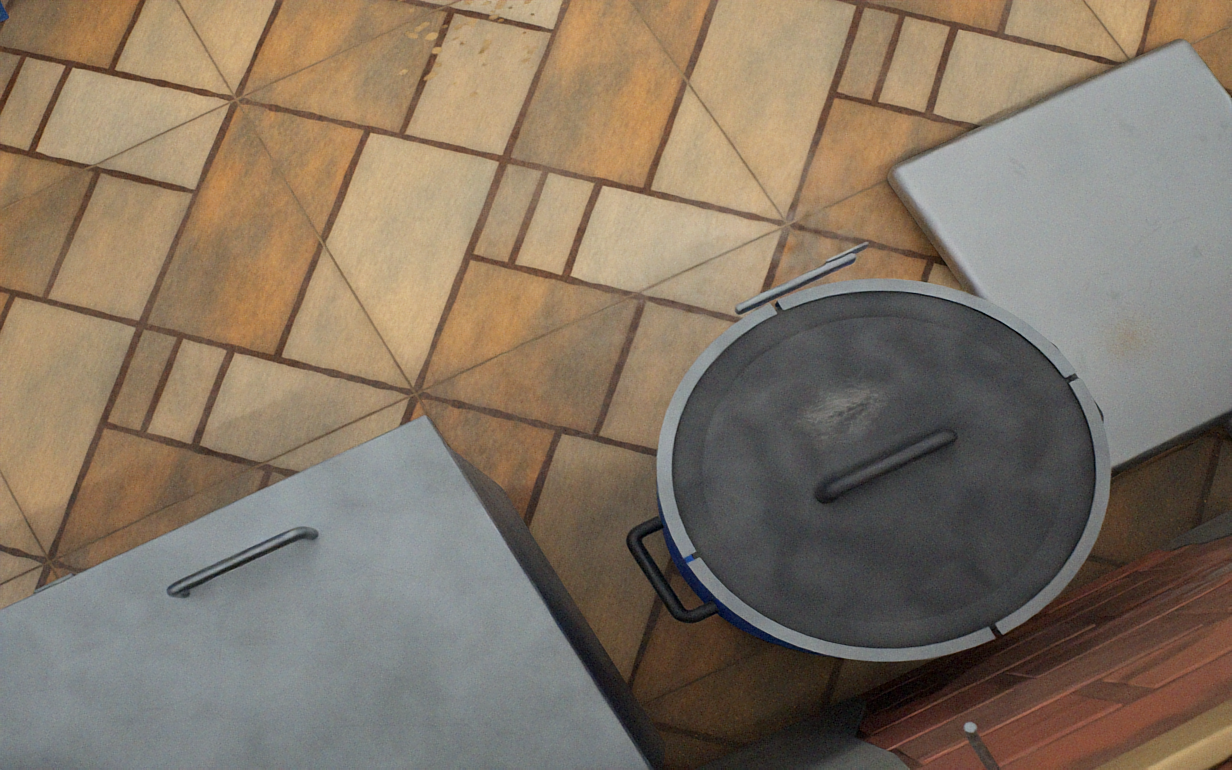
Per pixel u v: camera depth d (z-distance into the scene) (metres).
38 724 1.295
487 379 1.964
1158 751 0.731
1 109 2.057
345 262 1.999
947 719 1.312
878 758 1.253
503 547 1.316
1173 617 1.278
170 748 1.288
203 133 2.041
